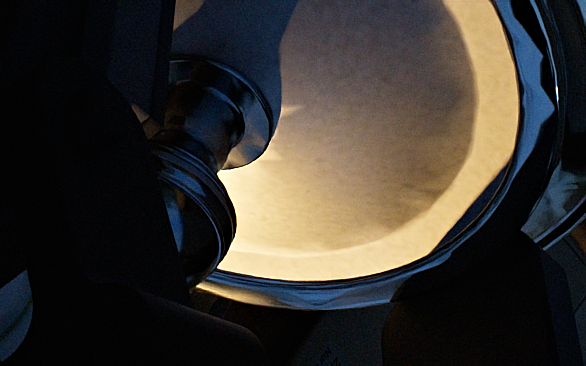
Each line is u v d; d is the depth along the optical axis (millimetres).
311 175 186
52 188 123
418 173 186
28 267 122
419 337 196
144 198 131
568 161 190
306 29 173
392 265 199
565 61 178
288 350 811
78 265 118
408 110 179
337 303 205
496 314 189
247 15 173
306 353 774
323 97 178
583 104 184
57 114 128
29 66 138
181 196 163
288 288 206
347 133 181
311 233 196
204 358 115
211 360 115
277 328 796
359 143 182
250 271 206
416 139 182
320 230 195
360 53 175
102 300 116
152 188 132
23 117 127
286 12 173
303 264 203
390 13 172
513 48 173
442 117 180
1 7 145
